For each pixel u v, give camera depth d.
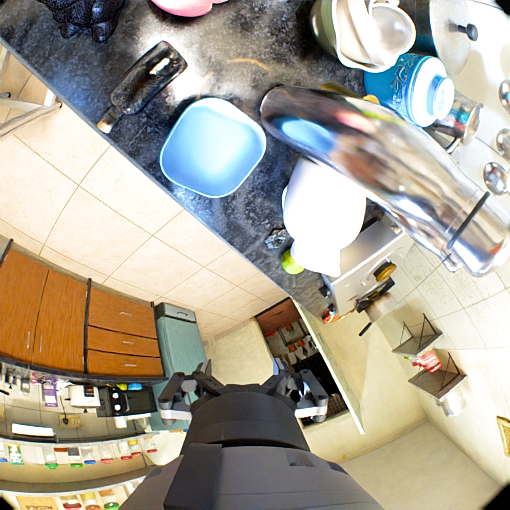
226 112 0.179
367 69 0.123
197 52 0.128
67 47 0.065
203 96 0.167
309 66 0.166
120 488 0.564
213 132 0.199
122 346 1.225
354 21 0.074
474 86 0.120
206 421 0.077
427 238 0.237
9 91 0.242
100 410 0.951
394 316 1.432
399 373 1.821
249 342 3.051
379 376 1.942
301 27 0.124
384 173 0.089
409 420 1.407
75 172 0.745
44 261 0.964
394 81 0.146
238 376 2.845
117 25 0.074
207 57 0.135
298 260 0.269
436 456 0.591
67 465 0.419
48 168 0.641
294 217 0.215
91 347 0.983
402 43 0.084
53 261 1.032
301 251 0.260
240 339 3.146
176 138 0.185
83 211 0.921
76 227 0.965
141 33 0.092
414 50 0.120
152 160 0.201
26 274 0.762
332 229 0.195
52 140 0.563
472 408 0.404
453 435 0.595
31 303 0.722
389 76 0.148
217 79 0.157
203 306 2.334
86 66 0.091
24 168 0.550
